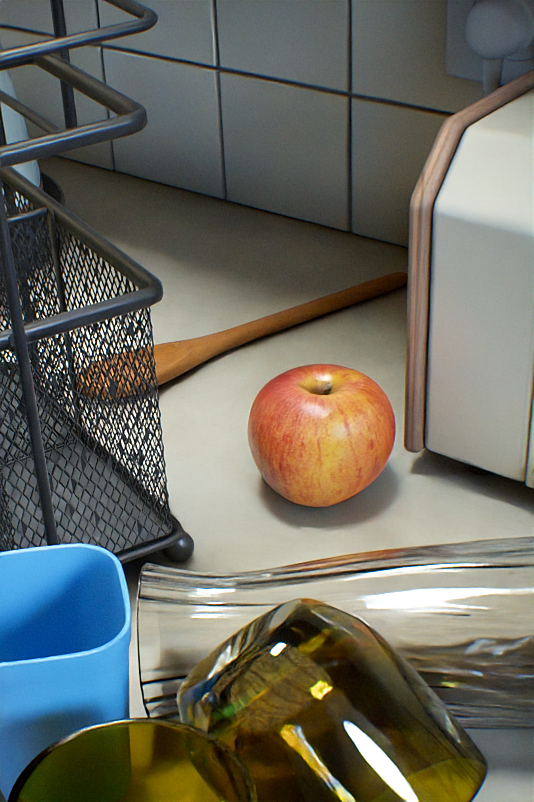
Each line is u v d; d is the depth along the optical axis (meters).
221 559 0.684
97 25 1.005
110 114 1.041
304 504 0.700
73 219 0.652
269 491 0.725
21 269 0.677
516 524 0.688
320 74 0.904
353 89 0.893
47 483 0.609
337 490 0.687
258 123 0.956
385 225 0.932
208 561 0.683
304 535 0.694
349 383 0.685
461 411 0.687
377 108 0.889
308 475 0.678
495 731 0.579
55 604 0.556
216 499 0.723
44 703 0.506
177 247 0.960
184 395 0.807
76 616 0.559
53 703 0.507
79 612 0.558
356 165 0.922
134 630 0.647
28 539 0.634
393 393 0.791
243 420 0.781
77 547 0.542
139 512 0.690
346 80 0.894
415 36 0.846
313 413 0.670
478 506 0.702
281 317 0.850
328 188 0.946
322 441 0.669
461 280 0.647
